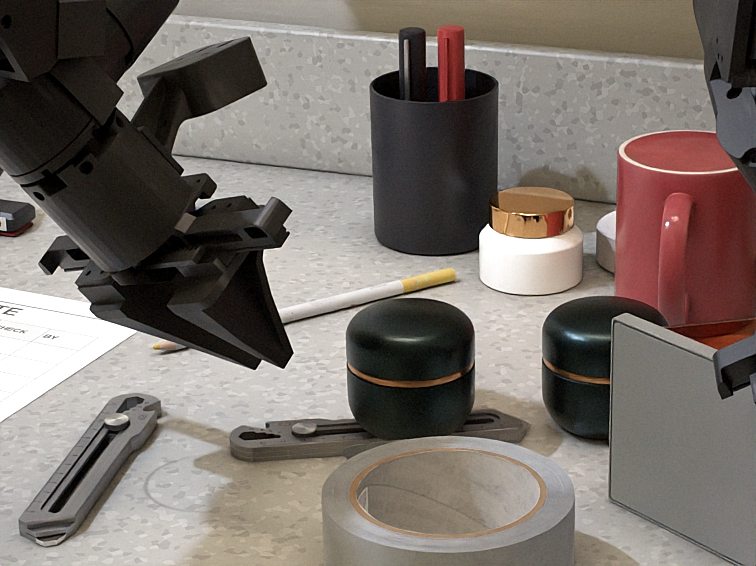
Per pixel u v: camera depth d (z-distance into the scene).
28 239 1.355
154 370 1.158
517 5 1.411
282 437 1.057
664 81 1.345
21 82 0.916
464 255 1.310
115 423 1.071
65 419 1.103
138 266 0.984
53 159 0.933
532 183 1.406
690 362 0.934
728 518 0.940
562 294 1.247
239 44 1.002
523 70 1.379
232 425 1.091
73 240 0.973
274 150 1.474
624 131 1.368
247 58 1.005
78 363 1.169
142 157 0.956
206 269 0.963
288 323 1.216
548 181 1.401
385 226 1.319
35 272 1.301
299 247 1.330
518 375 1.141
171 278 0.991
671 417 0.953
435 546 0.875
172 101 0.992
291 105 1.456
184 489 1.026
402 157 1.290
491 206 1.249
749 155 0.752
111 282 0.999
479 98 1.279
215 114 1.482
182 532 0.985
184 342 1.021
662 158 1.178
